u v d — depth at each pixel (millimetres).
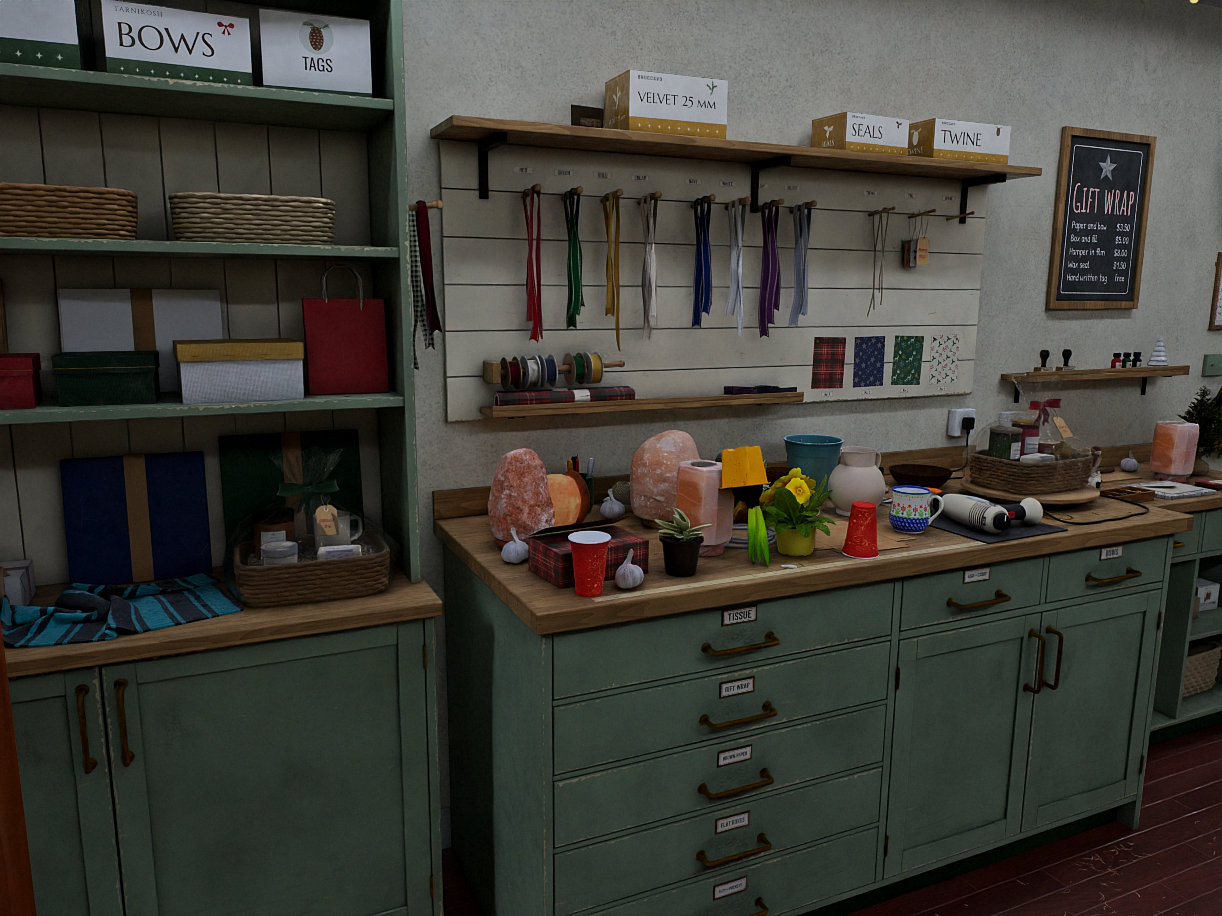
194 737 1691
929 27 2635
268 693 1735
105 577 1893
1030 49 2810
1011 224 2897
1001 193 2858
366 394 1898
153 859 1695
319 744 1794
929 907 2184
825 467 2457
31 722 1571
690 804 1837
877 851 2092
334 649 1768
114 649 1578
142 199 1859
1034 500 2177
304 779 1793
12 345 1807
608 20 2226
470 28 2091
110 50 1584
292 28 1707
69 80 1534
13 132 1750
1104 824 2530
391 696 1841
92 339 1827
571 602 1644
